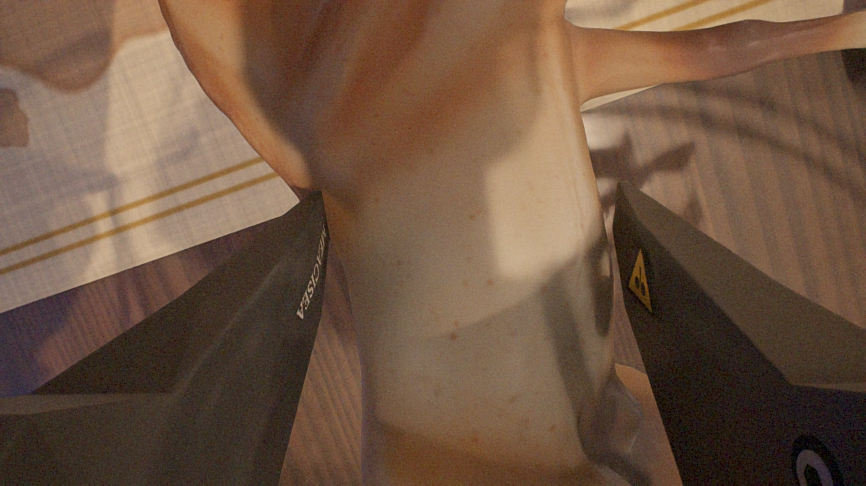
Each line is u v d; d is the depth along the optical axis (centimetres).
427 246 11.0
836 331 7.9
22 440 5.4
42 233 34.0
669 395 10.4
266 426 10.2
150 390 7.6
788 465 7.4
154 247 33.7
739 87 30.3
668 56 12.9
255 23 13.3
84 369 8.1
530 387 10.7
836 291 31.7
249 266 10.1
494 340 10.6
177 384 7.7
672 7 29.7
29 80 32.6
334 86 11.8
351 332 34.0
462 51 11.1
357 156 11.8
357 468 35.4
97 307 34.7
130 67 32.1
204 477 8.4
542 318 10.6
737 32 12.5
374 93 11.6
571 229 11.0
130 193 33.3
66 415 5.9
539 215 10.8
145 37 31.8
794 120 30.4
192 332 8.6
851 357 7.5
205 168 32.7
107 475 6.5
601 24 30.1
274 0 13.3
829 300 31.9
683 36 12.9
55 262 34.3
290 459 35.6
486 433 11.0
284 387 10.7
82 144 33.0
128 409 6.8
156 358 8.2
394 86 11.4
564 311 10.7
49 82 32.6
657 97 30.7
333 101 11.9
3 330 35.4
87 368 8.1
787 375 7.3
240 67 13.5
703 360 9.1
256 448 9.8
